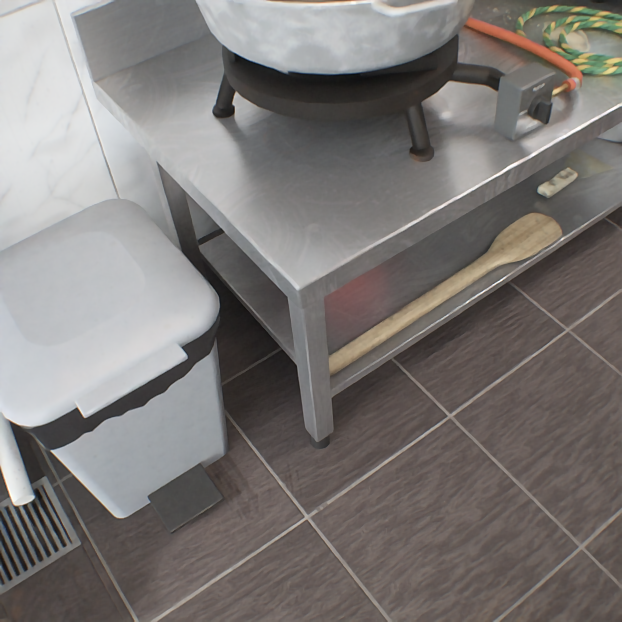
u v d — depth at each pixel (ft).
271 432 3.950
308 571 3.430
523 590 3.288
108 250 3.076
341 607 3.305
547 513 3.535
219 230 5.026
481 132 3.176
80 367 2.708
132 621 3.317
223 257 4.294
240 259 4.274
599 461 3.690
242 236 2.868
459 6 2.604
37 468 3.890
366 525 3.565
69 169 3.996
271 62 2.700
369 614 3.275
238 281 4.159
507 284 4.529
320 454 3.842
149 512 3.684
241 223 2.885
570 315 4.333
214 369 3.215
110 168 4.165
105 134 3.996
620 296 4.407
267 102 2.932
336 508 3.636
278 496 3.700
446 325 4.349
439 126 3.222
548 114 2.988
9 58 3.378
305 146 3.185
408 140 3.167
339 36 2.500
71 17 3.405
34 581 3.468
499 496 3.611
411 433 3.887
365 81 2.885
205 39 3.886
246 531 3.585
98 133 3.967
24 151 3.751
